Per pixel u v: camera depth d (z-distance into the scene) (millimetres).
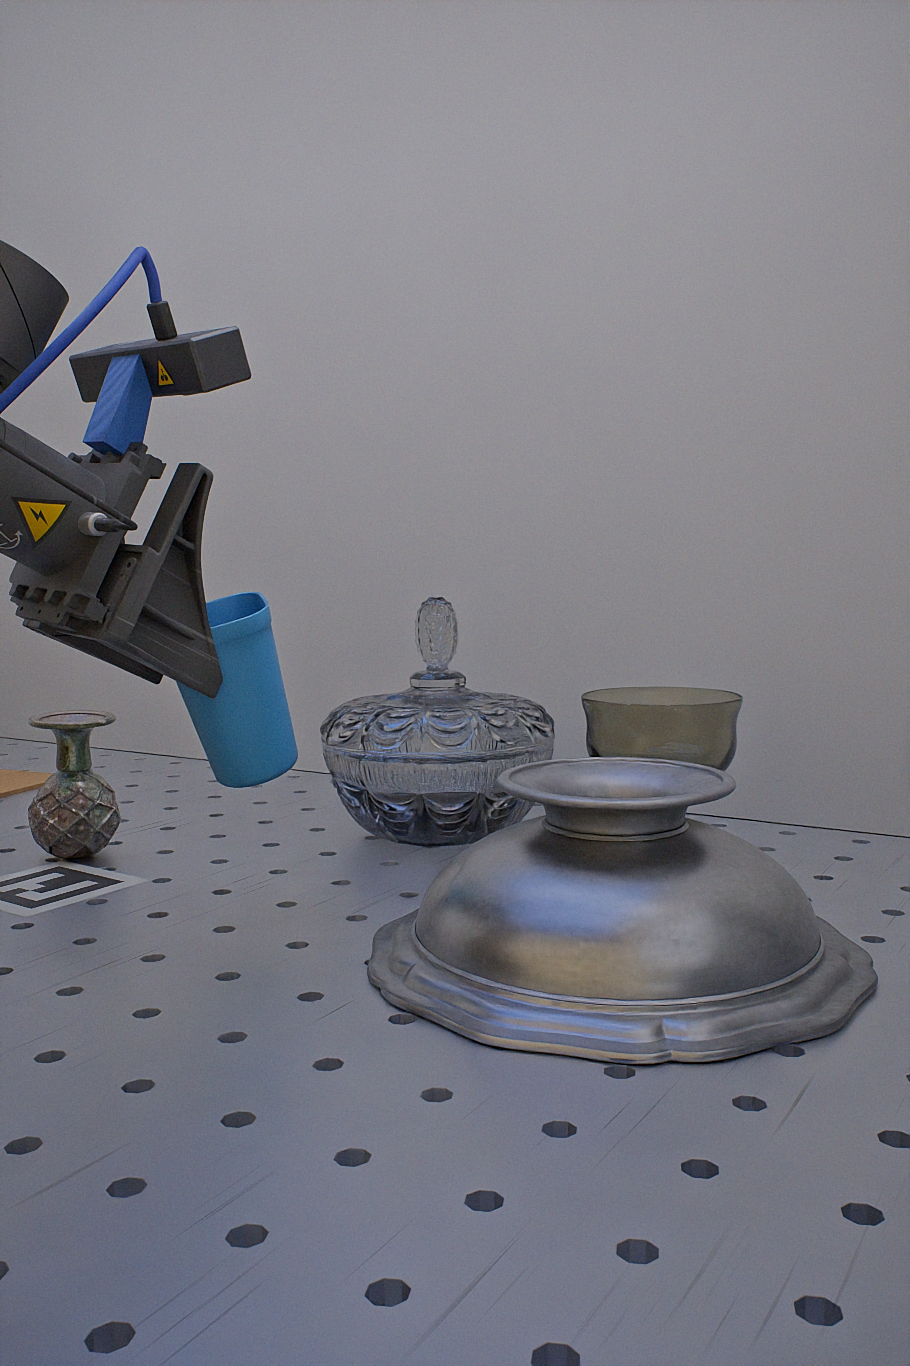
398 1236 334
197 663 597
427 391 969
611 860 510
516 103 899
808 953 509
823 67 775
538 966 480
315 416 1035
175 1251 328
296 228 1025
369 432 1005
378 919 632
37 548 541
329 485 1035
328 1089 428
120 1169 373
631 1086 427
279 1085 432
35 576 570
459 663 980
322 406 1030
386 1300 315
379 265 982
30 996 525
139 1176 369
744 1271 315
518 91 897
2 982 543
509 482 936
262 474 1075
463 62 920
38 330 518
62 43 1158
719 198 822
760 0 793
